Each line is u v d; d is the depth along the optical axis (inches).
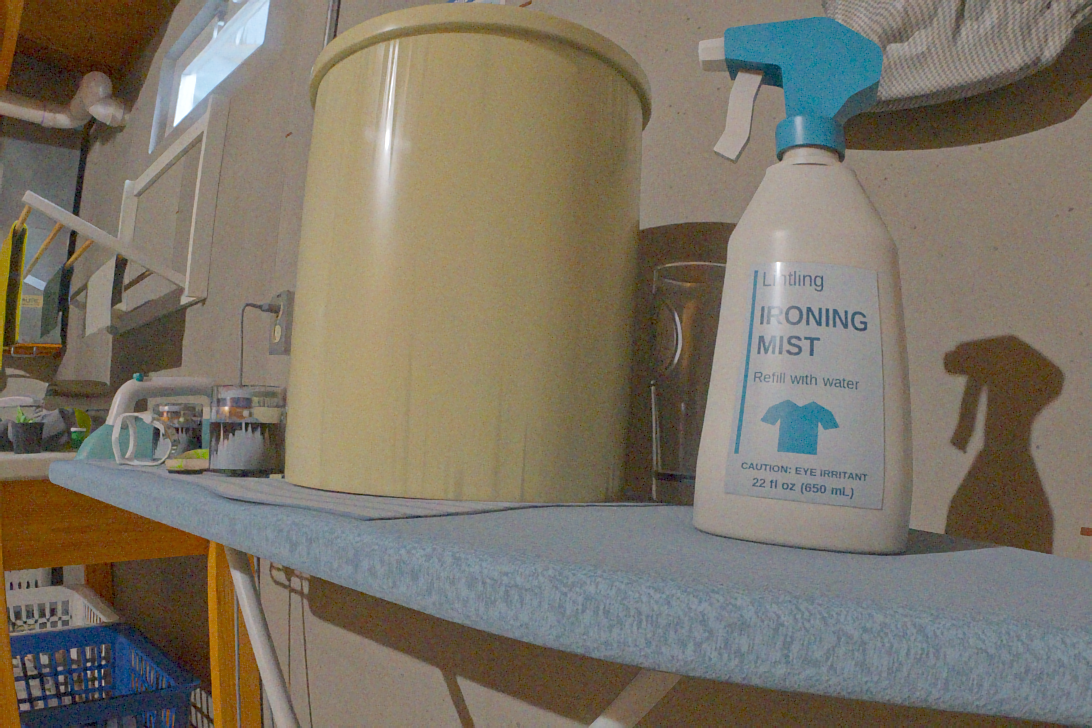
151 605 71.88
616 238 16.36
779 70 10.90
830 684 7.09
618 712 17.49
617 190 16.11
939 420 18.95
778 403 10.99
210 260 56.09
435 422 15.40
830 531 10.81
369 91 14.72
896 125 18.38
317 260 16.29
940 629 6.57
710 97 23.03
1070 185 15.29
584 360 16.18
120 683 64.12
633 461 27.49
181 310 61.33
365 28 14.27
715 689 25.53
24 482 39.23
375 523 11.38
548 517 13.67
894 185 18.82
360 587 11.20
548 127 14.57
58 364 108.87
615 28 25.53
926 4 14.65
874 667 6.82
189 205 60.18
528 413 15.68
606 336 16.61
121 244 50.90
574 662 30.40
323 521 12.04
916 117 17.89
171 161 63.26
